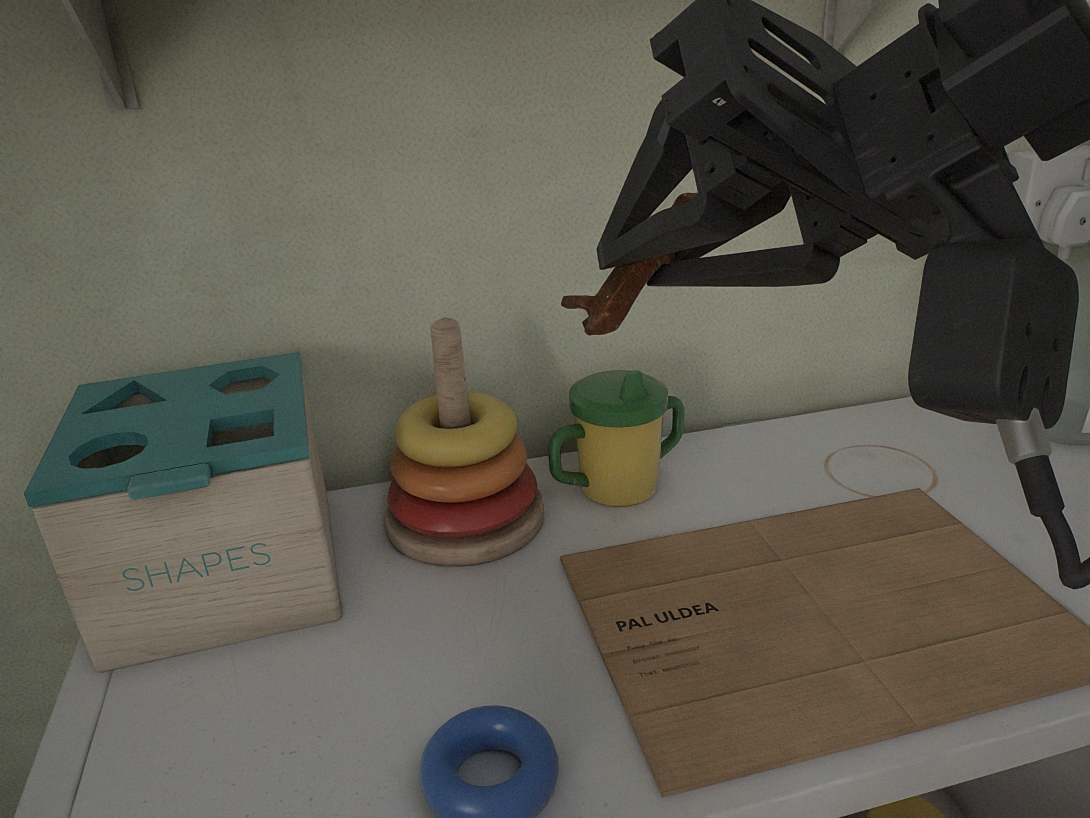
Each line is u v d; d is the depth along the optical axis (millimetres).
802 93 251
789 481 689
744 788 426
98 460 580
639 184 311
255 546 516
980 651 499
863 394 832
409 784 438
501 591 578
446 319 582
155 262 618
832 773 432
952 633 514
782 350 786
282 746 464
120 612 507
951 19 216
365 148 620
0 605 704
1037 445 220
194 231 615
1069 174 740
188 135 587
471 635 540
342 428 711
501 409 617
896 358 823
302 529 520
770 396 805
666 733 456
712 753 442
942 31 242
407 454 596
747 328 766
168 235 612
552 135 649
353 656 527
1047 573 567
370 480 739
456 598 574
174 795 437
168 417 539
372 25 586
